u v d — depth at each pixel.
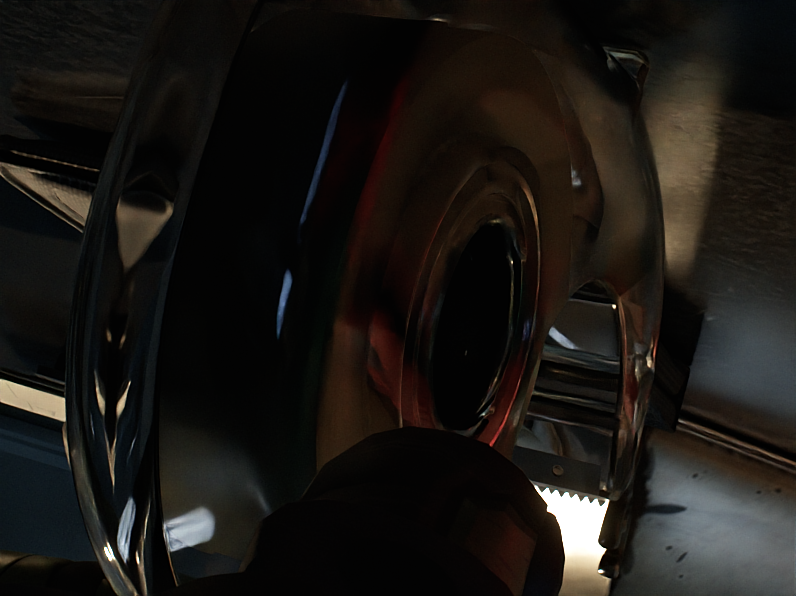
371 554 0.087
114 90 0.325
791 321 0.359
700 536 0.523
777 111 0.244
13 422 1.851
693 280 0.347
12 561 0.479
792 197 0.279
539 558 0.102
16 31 0.304
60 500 1.856
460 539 0.094
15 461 1.856
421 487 0.098
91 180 0.360
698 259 0.331
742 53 0.227
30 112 0.358
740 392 0.445
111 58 0.305
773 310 0.354
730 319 0.371
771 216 0.292
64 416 0.859
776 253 0.313
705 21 0.220
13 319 0.704
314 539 0.088
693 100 0.249
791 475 0.521
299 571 0.085
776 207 0.287
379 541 0.089
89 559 1.846
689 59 0.234
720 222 0.303
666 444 0.497
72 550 1.845
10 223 0.491
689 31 0.225
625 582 0.523
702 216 0.303
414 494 0.096
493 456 0.104
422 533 0.092
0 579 0.473
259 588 0.082
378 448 0.101
